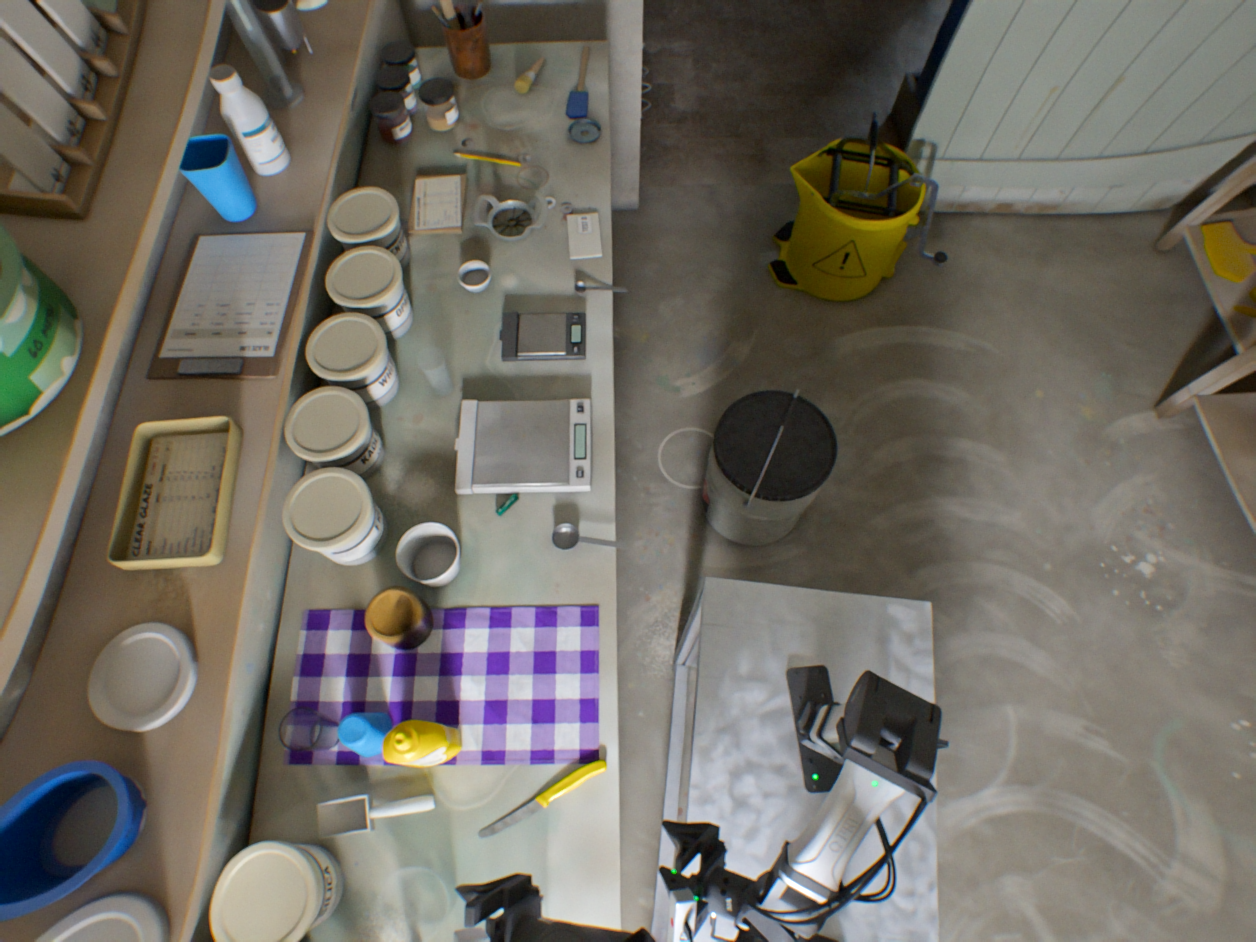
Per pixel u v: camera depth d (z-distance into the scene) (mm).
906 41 3148
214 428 813
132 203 591
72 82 610
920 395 2419
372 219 1415
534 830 1103
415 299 1504
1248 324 2368
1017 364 2462
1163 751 1960
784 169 2833
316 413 1243
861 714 768
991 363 2465
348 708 1178
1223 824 1899
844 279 2460
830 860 772
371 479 1342
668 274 2637
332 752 1150
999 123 2338
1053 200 2654
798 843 813
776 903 795
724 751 1163
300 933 929
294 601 1252
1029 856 1862
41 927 632
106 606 740
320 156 991
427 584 1231
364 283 1352
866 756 743
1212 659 2057
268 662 1214
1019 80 2193
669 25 3207
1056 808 1906
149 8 684
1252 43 2215
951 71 2161
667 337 2528
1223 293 2421
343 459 1239
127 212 587
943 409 2396
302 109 1032
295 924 935
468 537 1293
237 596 742
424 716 1171
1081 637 2087
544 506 1314
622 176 2611
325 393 1257
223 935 930
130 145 618
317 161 987
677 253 2674
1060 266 2632
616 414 2410
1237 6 2120
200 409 832
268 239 927
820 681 1194
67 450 498
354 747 1067
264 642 1202
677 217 2743
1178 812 1905
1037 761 1954
